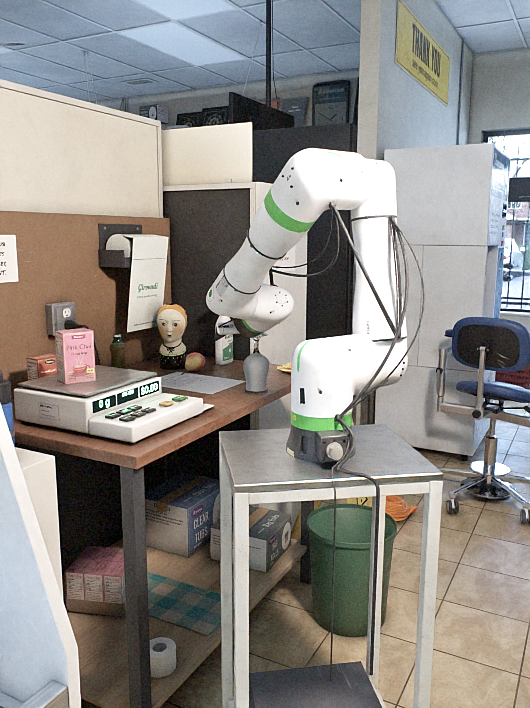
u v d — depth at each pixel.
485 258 3.555
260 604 2.331
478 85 5.963
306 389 1.321
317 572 2.158
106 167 2.260
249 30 5.280
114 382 1.651
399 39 3.899
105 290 2.263
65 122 2.073
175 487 2.503
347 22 5.055
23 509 1.135
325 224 3.979
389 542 2.115
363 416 4.026
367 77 3.676
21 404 1.630
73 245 2.107
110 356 2.318
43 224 1.986
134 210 2.416
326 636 2.146
